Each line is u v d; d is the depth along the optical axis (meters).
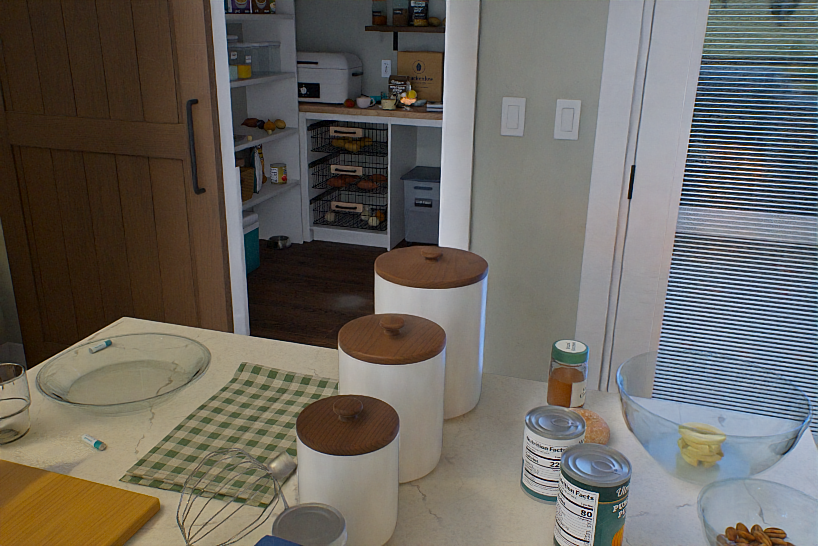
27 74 2.635
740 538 0.841
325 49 5.180
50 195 2.777
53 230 2.827
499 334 2.459
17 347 3.145
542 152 2.225
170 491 0.939
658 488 0.960
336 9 5.067
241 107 4.748
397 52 4.808
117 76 2.526
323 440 0.785
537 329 2.411
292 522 0.730
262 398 1.152
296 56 4.613
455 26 2.169
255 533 0.866
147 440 1.048
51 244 2.852
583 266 2.279
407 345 0.916
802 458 1.033
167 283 2.742
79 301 2.901
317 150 5.002
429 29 4.621
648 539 0.868
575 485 0.795
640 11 2.008
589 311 2.319
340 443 0.780
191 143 2.446
